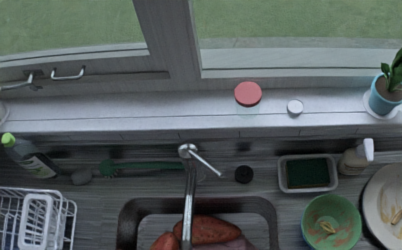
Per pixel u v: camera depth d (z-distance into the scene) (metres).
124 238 0.852
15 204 0.829
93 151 0.861
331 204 0.799
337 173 0.891
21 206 0.827
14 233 0.766
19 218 0.808
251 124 0.738
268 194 0.861
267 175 0.888
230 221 0.988
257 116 0.749
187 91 0.781
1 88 0.690
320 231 0.787
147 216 0.981
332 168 0.870
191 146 0.739
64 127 0.730
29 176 0.870
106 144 0.824
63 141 0.821
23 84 0.699
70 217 0.821
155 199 0.867
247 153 0.896
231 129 0.738
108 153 0.874
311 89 0.787
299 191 0.835
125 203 0.847
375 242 0.794
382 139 0.852
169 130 0.734
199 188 0.868
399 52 0.648
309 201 0.852
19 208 0.824
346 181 0.879
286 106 0.762
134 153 0.877
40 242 0.780
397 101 0.682
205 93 0.779
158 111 0.753
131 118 0.744
